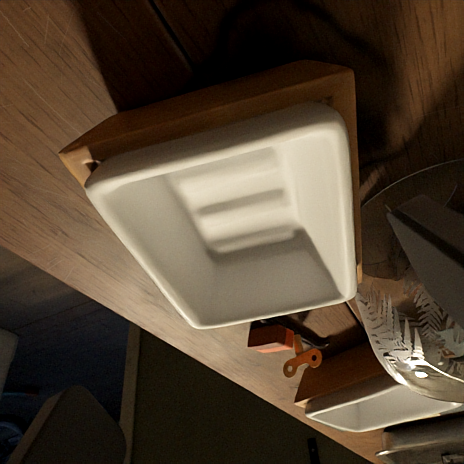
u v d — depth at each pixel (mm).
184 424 1330
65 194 196
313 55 150
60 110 161
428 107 171
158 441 1343
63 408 86
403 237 75
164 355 1526
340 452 1067
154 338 1596
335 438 673
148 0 133
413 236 67
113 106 161
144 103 161
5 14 132
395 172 200
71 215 208
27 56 143
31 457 73
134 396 1476
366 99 166
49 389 2927
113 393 3086
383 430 650
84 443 86
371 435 674
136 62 147
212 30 140
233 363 382
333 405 348
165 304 286
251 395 1273
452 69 158
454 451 830
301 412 533
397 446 614
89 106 160
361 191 209
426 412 363
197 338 334
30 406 3197
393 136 182
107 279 257
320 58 151
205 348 351
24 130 167
